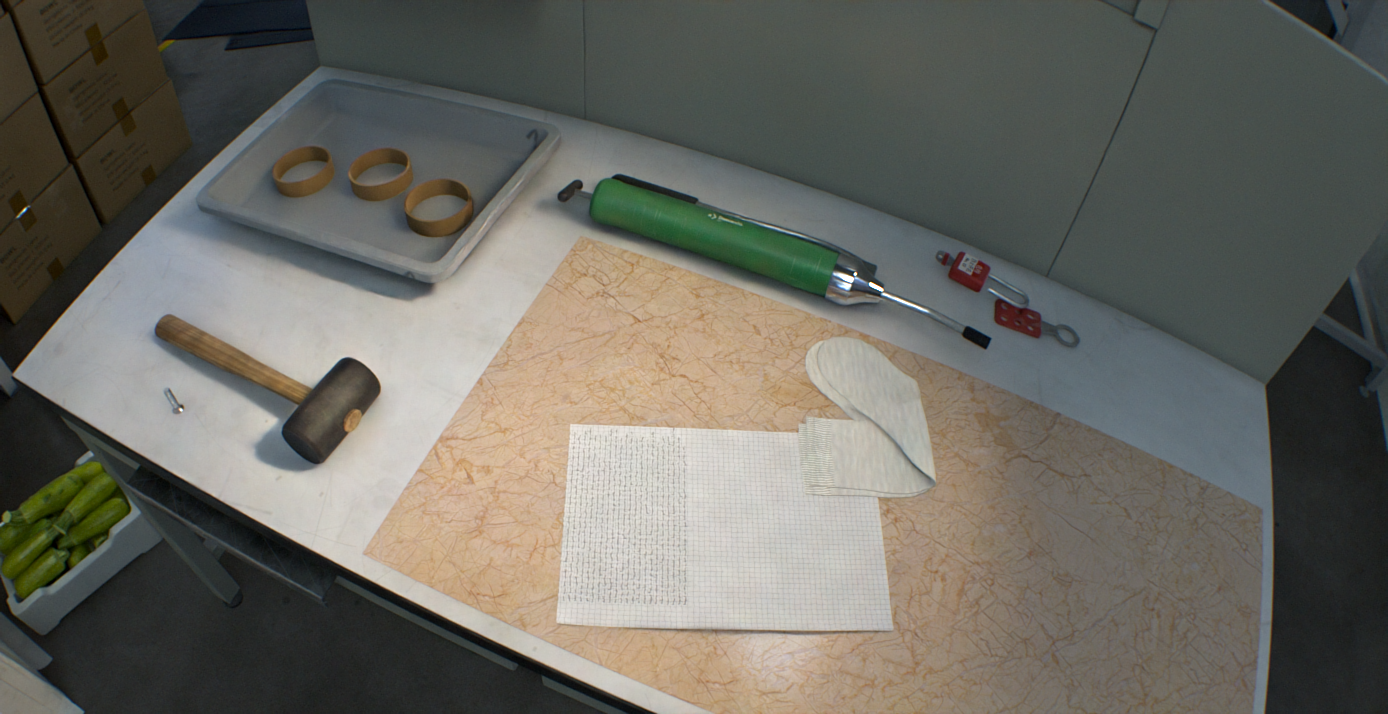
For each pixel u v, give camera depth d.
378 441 0.828
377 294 0.935
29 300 1.955
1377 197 0.601
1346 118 0.566
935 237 0.997
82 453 1.708
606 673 0.704
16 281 1.882
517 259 0.962
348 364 0.810
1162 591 0.732
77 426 0.929
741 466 0.812
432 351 0.889
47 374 0.881
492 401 0.853
